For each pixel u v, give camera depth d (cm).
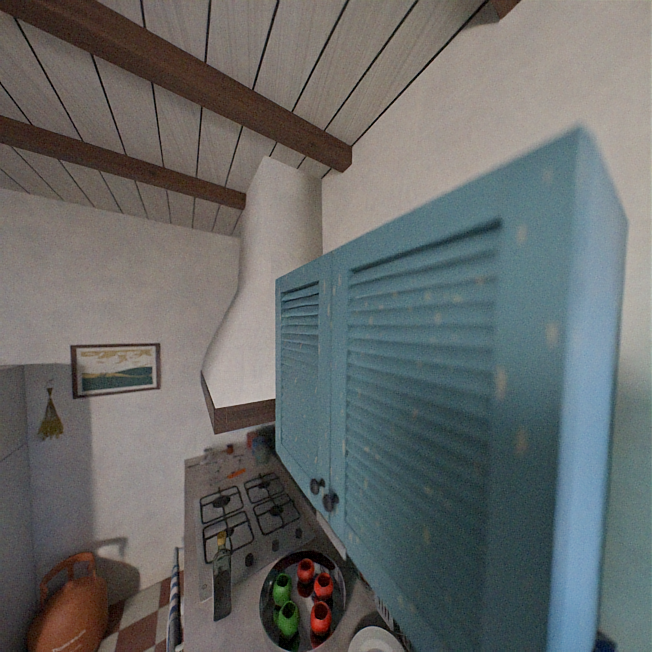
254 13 53.1
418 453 32.8
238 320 92.0
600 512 32.9
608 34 36.7
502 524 23.3
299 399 66.3
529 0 44.9
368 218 84.9
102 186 119.8
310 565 95.7
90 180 114.9
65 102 74.7
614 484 37.1
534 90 44.5
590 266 21.4
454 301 27.3
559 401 19.6
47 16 48.8
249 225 115.4
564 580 21.5
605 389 30.0
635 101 34.7
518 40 46.5
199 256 174.2
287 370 72.8
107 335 147.9
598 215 22.3
